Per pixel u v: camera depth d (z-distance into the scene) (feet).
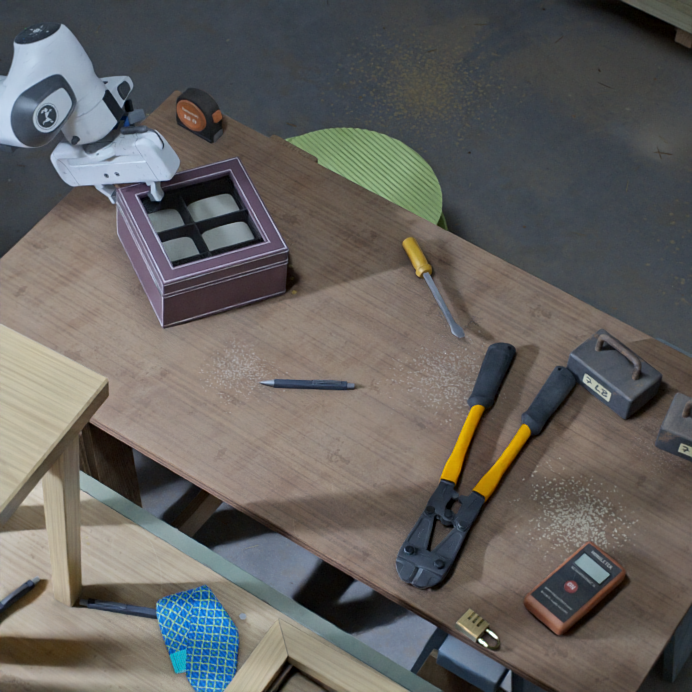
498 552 9.026
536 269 13.306
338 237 10.138
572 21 14.853
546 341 9.809
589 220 13.616
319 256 10.050
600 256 13.419
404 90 14.276
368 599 11.633
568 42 14.706
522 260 13.348
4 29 14.382
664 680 11.434
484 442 9.402
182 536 8.777
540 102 14.295
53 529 8.065
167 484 12.035
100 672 8.332
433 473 9.271
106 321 9.697
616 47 14.709
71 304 9.748
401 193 12.023
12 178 13.491
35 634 8.422
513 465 9.331
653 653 8.755
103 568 8.646
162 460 9.235
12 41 14.311
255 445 9.301
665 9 13.090
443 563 8.856
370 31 14.633
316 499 9.136
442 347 9.741
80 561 8.346
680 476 9.358
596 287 13.245
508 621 8.805
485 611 8.829
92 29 14.445
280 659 8.288
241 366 9.583
